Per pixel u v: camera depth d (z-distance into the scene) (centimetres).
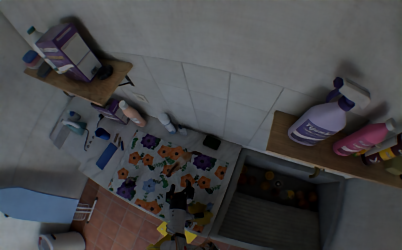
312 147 43.4
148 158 95.5
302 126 36.8
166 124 86.8
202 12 27.9
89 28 41.0
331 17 18.4
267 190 113.5
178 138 100.4
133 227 148.1
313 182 108.3
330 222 72.6
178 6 27.9
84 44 42.5
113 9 31.9
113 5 30.5
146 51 45.4
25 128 84.1
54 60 41.9
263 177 118.2
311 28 22.2
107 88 49.4
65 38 34.5
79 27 41.3
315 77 31.7
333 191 85.3
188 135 100.9
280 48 29.3
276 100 45.6
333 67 27.0
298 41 25.9
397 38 13.0
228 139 94.4
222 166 91.2
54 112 112.0
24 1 27.7
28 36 55.7
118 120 100.3
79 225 145.1
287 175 113.0
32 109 88.2
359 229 52.2
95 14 34.4
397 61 16.2
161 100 76.6
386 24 12.8
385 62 18.3
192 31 33.4
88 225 146.2
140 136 102.2
